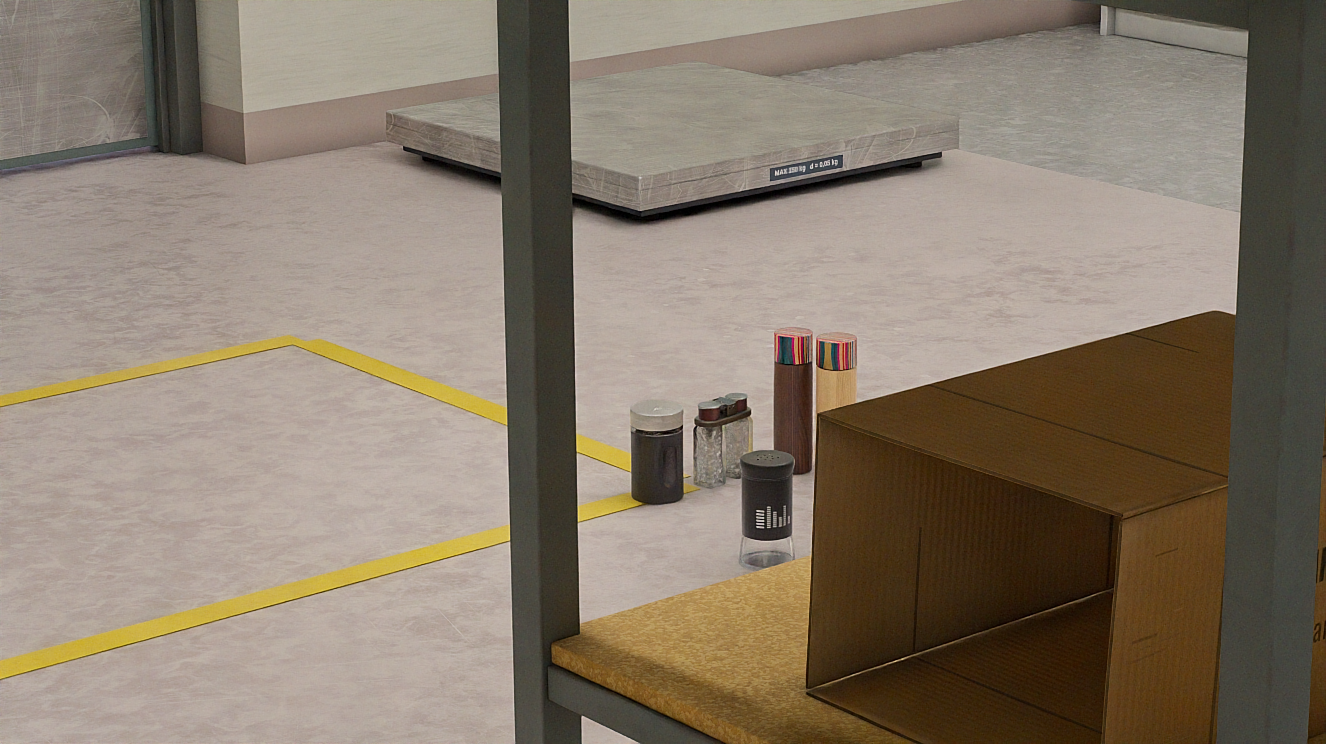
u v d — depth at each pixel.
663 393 3.970
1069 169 5.212
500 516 3.509
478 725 2.924
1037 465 2.142
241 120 5.288
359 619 3.198
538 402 2.389
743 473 3.313
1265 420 1.811
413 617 3.202
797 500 3.554
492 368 4.087
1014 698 2.322
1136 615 2.080
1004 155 5.323
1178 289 4.448
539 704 2.462
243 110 5.278
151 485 3.627
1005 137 5.466
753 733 2.271
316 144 5.388
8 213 4.971
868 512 2.326
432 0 5.481
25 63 5.210
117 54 5.319
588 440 3.775
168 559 3.379
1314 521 1.842
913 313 4.334
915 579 2.381
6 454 3.747
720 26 5.924
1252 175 1.784
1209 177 5.145
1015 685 2.347
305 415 3.891
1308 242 1.781
